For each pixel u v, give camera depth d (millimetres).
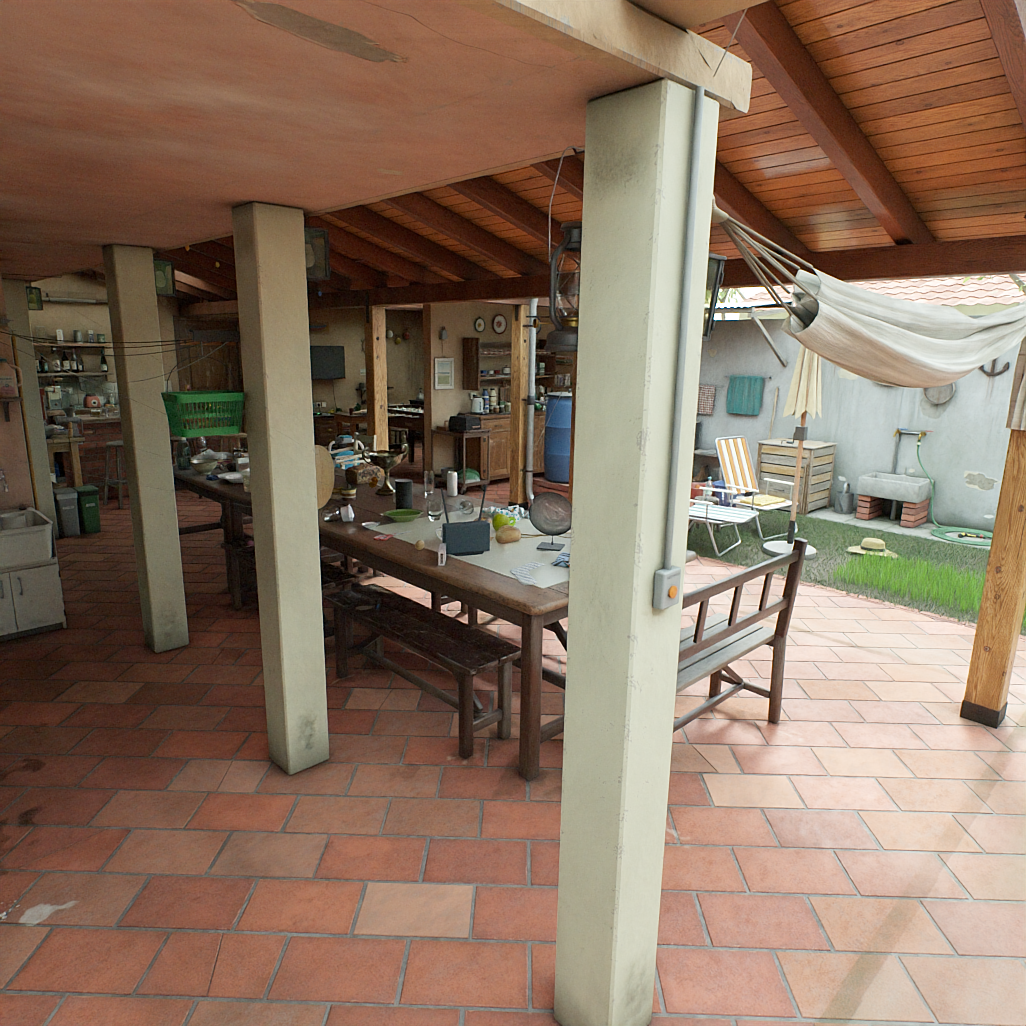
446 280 6354
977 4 2120
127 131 1659
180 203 2523
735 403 8799
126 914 2241
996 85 2442
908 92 2574
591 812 1687
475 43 1148
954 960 2114
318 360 11438
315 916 2243
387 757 3109
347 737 3263
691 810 2782
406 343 12846
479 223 4819
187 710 3481
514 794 2866
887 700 3677
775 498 7014
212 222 2918
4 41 1165
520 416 7508
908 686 3833
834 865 2495
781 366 8397
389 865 2466
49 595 4336
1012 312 2667
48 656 4051
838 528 7133
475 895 2340
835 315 1819
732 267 4039
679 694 3710
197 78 1318
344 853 2521
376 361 6792
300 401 2701
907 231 3366
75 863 2455
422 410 9794
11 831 2610
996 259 3147
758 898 2341
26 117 1565
